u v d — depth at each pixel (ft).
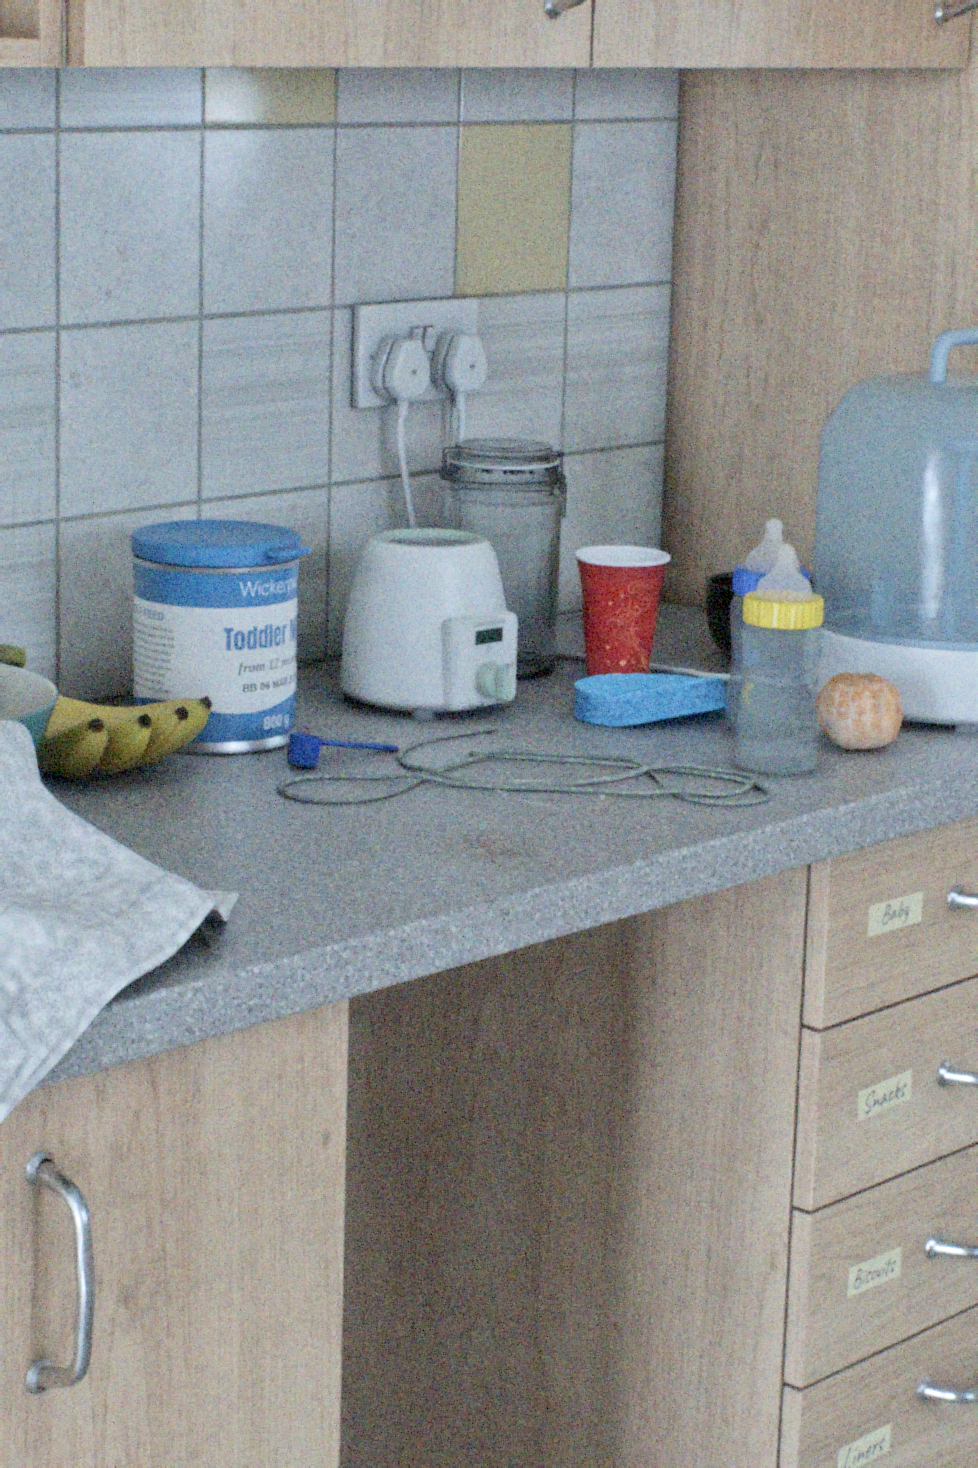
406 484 9.239
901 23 9.012
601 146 9.762
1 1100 5.851
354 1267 9.312
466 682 8.534
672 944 8.337
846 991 8.116
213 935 6.593
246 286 8.787
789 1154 8.179
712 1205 8.374
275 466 8.981
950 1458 8.871
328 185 8.949
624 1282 8.619
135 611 8.165
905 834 8.017
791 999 8.103
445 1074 8.953
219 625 8.035
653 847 7.366
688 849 7.377
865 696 8.267
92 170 8.323
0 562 8.317
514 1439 8.980
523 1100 8.769
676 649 9.571
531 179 9.556
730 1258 8.360
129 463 8.584
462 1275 9.023
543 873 7.124
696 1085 8.352
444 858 7.222
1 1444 6.245
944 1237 8.655
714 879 7.464
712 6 8.399
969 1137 8.663
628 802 7.765
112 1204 6.356
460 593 8.533
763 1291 8.302
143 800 7.649
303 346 8.983
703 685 8.589
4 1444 6.251
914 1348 8.638
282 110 8.774
